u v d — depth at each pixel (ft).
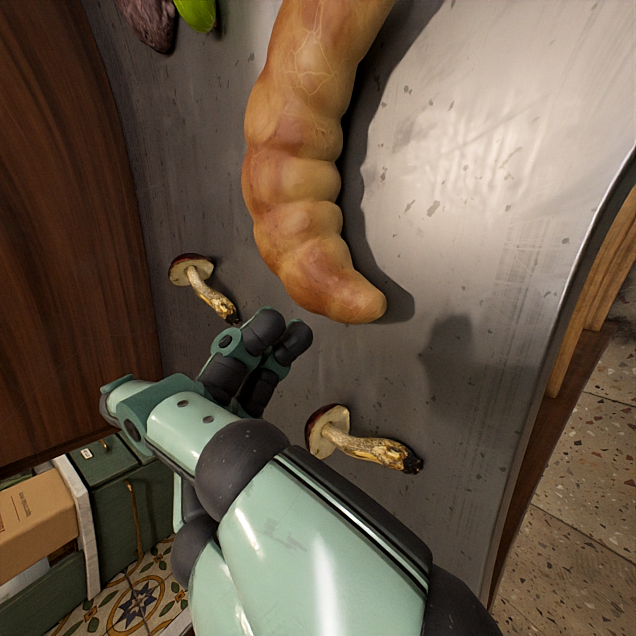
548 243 0.415
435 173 0.480
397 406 0.624
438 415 0.571
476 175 0.448
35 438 1.141
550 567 3.598
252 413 0.383
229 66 0.701
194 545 0.237
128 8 0.795
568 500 3.301
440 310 0.522
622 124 0.368
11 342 1.029
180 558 0.237
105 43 0.984
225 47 0.696
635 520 3.064
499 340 0.477
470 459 0.553
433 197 0.489
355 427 0.712
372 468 0.708
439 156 0.472
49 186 0.993
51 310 1.064
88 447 4.758
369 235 0.574
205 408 0.239
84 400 1.201
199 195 0.889
